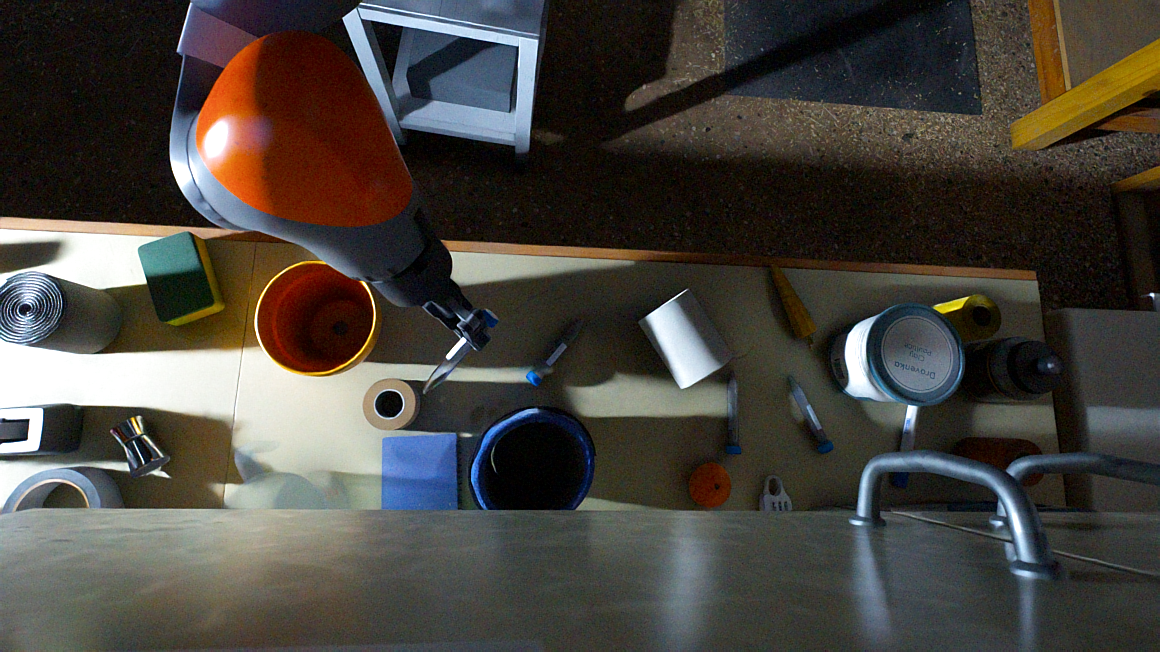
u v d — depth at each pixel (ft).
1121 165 6.996
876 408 3.163
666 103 6.465
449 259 2.013
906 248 6.467
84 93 5.767
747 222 6.312
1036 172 6.843
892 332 2.790
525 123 5.096
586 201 6.150
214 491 2.726
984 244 6.595
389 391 2.815
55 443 2.553
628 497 2.932
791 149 6.531
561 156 6.208
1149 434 3.354
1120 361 3.418
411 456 2.815
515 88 5.511
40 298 2.449
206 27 1.586
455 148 6.091
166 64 5.910
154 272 2.741
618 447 2.971
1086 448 3.306
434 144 6.074
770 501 2.962
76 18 5.893
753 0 6.823
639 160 6.305
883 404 3.172
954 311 3.010
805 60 6.755
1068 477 3.384
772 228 6.331
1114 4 6.422
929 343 2.802
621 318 3.095
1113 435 3.327
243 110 1.337
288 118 1.346
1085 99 5.990
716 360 2.810
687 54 6.604
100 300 2.684
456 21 3.871
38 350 2.751
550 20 6.485
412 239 1.772
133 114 5.784
